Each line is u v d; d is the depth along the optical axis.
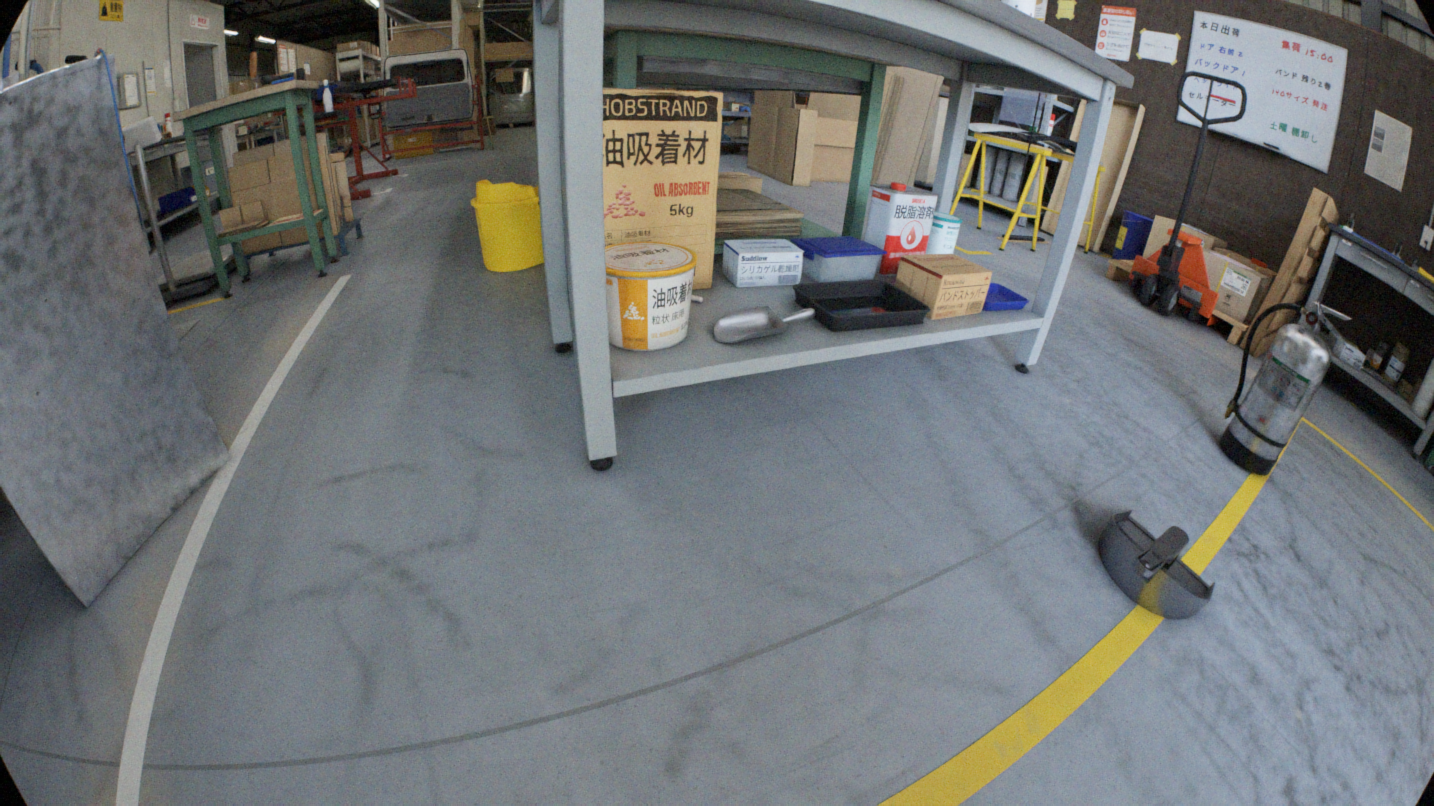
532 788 0.434
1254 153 1.931
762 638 0.622
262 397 0.980
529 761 0.459
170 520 0.625
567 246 0.665
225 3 5.688
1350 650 0.465
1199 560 0.716
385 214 2.652
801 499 0.850
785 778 0.468
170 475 0.637
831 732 0.514
